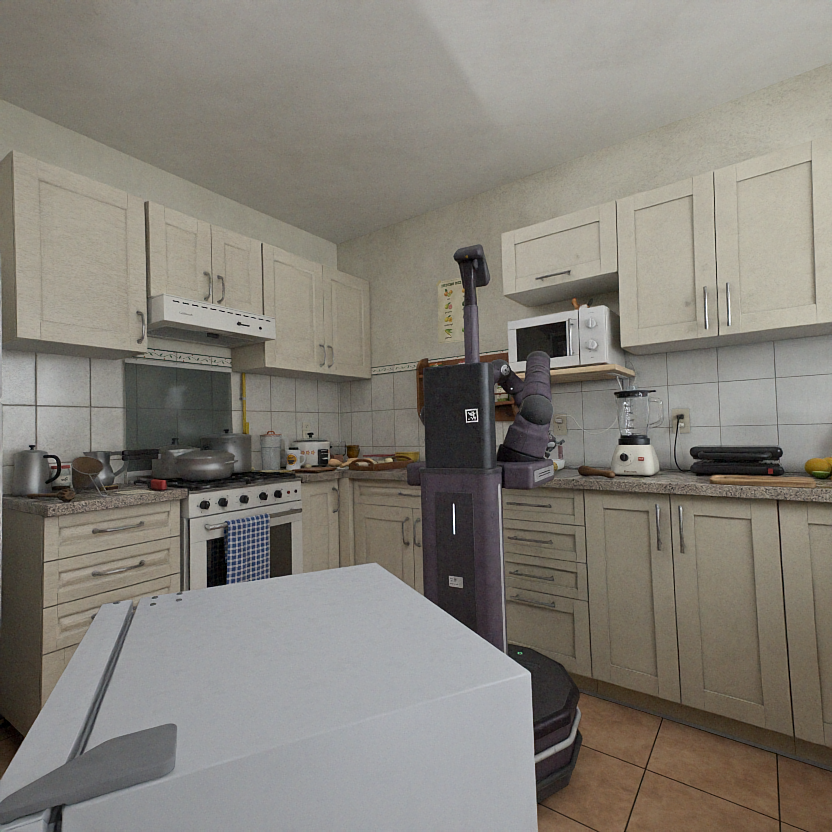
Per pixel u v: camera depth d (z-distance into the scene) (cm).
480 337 291.9
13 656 178.8
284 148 243.3
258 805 39.3
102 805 35.1
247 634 62.1
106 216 207.7
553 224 231.9
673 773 157.1
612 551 191.7
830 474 190.6
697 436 223.9
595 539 194.7
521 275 242.1
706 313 191.0
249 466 259.7
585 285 234.1
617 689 195.9
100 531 174.7
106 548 178.9
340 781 42.0
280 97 207.4
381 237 338.9
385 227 336.8
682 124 230.2
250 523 215.5
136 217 217.3
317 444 299.5
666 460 231.3
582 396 254.6
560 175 264.0
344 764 42.2
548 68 195.4
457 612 149.0
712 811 142.3
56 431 217.2
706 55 192.7
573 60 191.8
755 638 165.1
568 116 225.0
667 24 177.4
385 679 49.7
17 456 195.0
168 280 228.3
